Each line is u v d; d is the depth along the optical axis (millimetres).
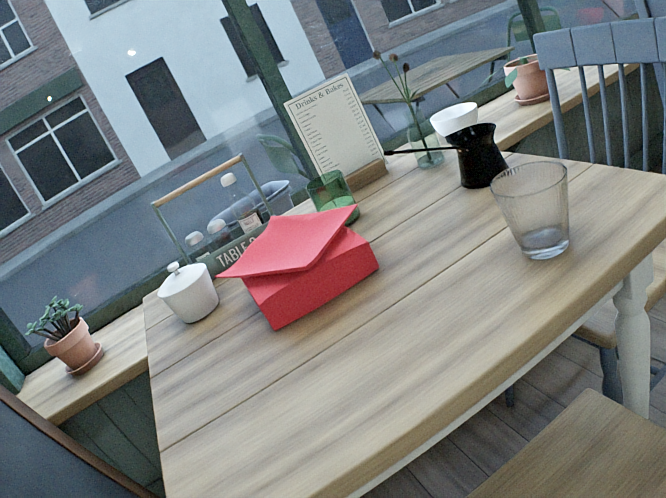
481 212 662
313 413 456
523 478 592
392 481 1201
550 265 493
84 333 1073
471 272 548
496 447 1153
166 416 552
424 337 486
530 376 1303
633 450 544
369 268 641
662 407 1005
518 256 534
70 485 797
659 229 466
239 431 476
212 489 416
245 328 662
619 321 622
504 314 461
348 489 381
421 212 745
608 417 607
